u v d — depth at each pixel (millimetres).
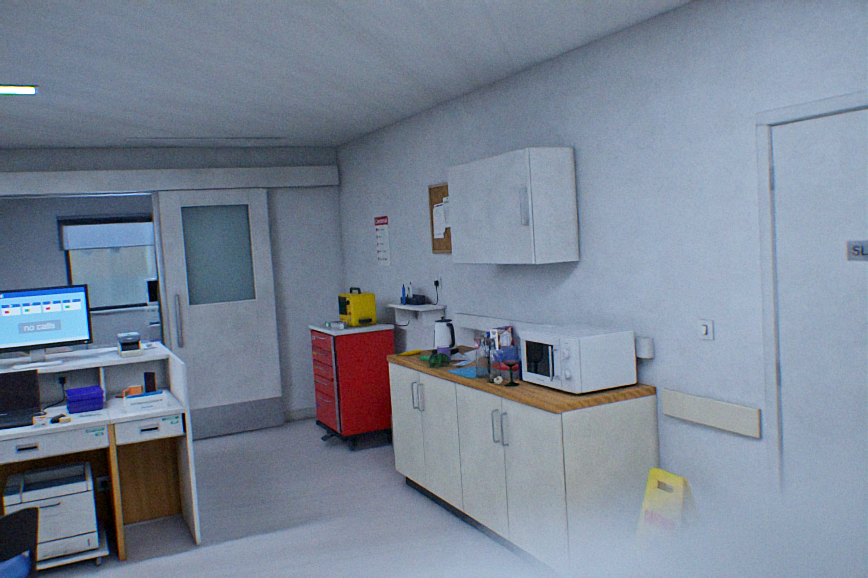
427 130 5633
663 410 3602
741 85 3070
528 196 3954
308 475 5605
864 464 192
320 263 7442
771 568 139
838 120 2725
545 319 4465
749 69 3028
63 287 4706
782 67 2893
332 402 6216
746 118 3062
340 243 7525
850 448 2794
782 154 2945
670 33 3389
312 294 7417
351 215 7231
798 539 151
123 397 4781
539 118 4344
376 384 6189
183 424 4474
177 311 6701
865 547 145
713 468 3384
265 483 5481
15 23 2973
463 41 3694
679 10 3330
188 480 4491
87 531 4186
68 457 4623
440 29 3452
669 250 3511
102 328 9962
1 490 4473
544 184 3991
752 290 3109
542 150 3979
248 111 5230
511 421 3791
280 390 7170
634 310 3762
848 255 2732
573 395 3583
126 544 4494
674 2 3259
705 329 3333
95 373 4894
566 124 4123
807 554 144
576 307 4185
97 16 2951
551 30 3593
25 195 6315
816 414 2909
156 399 4402
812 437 2934
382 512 4752
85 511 4178
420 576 145
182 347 6732
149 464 4828
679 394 3498
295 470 5749
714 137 3217
